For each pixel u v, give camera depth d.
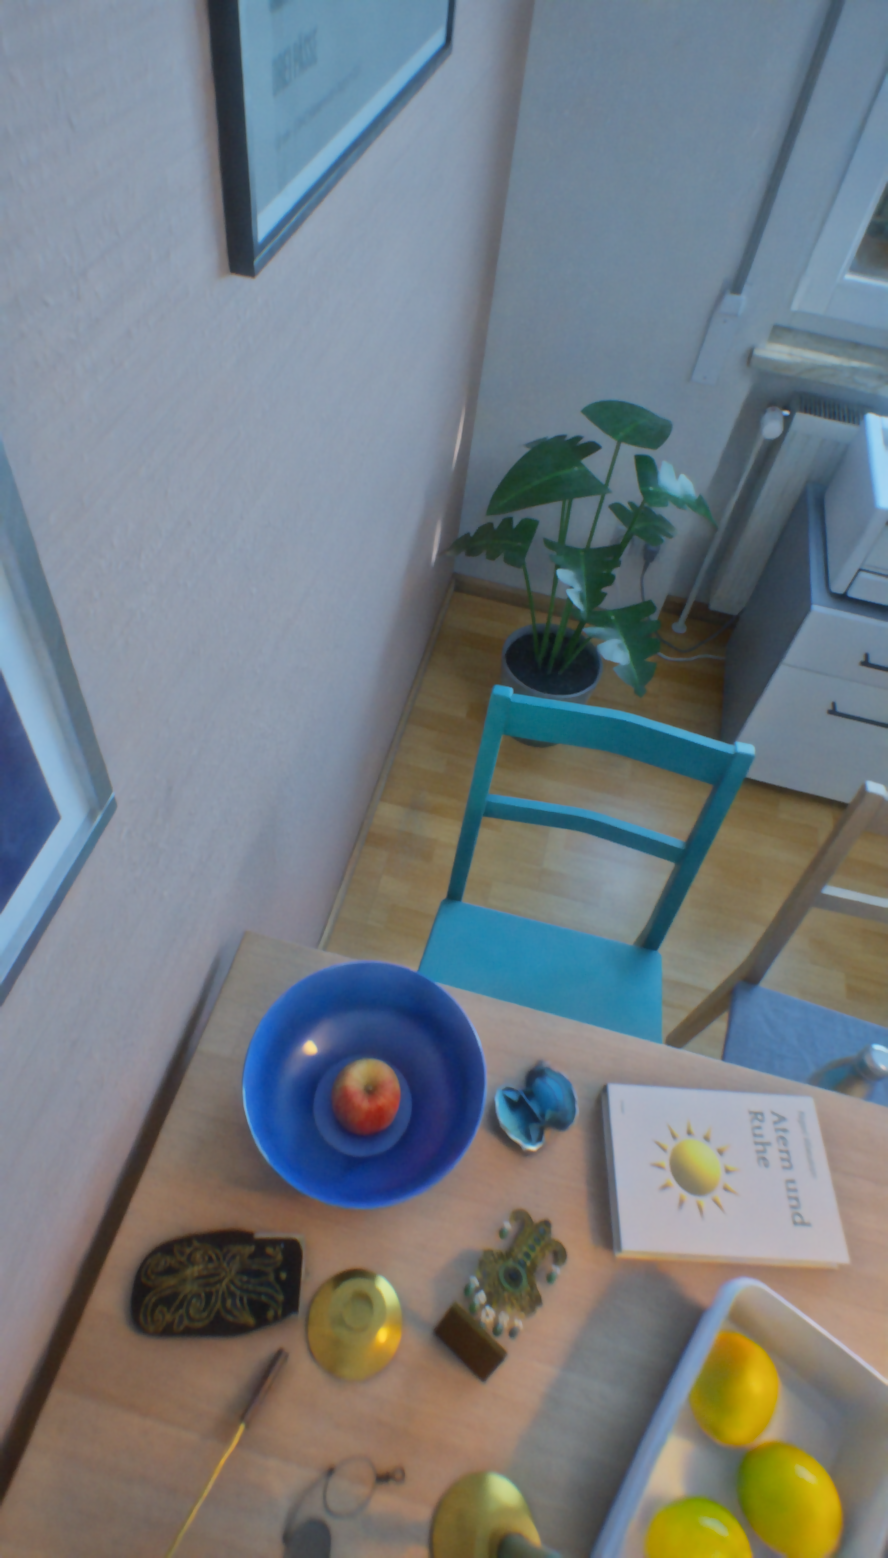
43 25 0.389
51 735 0.530
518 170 1.763
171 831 0.801
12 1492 0.731
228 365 0.670
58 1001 0.655
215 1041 0.975
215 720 0.843
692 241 1.784
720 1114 0.952
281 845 1.255
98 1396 0.775
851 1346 0.857
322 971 0.931
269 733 1.044
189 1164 0.896
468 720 2.298
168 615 0.676
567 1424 0.797
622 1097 0.953
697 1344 0.764
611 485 2.235
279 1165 0.833
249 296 0.676
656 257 1.821
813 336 1.964
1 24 0.365
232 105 0.550
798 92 1.569
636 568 2.404
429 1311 0.839
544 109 1.677
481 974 1.380
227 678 0.847
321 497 1.011
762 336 1.887
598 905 1.998
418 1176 0.876
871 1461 0.754
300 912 1.531
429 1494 0.757
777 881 2.088
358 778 1.793
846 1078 1.131
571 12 1.561
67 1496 0.733
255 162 0.600
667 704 2.407
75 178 0.436
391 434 1.291
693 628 2.608
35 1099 0.658
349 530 1.184
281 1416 0.779
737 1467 0.787
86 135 0.436
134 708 0.658
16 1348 0.745
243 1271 0.825
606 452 2.171
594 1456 0.785
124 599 0.598
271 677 0.993
